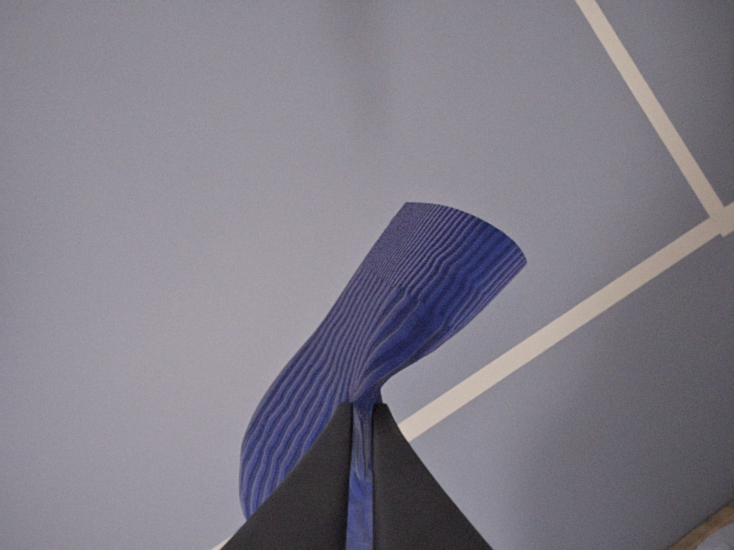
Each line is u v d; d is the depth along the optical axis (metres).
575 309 0.497
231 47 0.498
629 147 0.519
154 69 0.490
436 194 0.498
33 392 0.451
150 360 0.462
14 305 0.458
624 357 0.496
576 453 0.482
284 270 0.479
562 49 0.525
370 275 0.159
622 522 0.479
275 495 0.090
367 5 0.513
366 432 0.119
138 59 0.490
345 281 0.483
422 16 0.517
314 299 0.479
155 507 0.449
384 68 0.508
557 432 0.483
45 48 0.484
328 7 0.510
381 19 0.513
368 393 0.119
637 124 0.522
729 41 0.540
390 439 0.112
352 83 0.504
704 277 0.511
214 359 0.466
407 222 0.160
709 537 0.466
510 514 0.472
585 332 0.495
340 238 0.487
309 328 0.475
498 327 0.489
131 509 0.447
